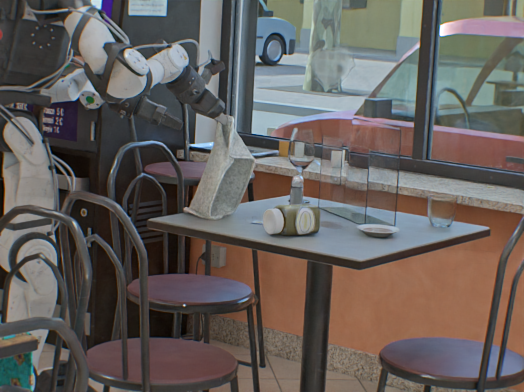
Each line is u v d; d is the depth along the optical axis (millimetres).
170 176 4583
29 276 3635
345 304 4885
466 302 4574
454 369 3403
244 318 5186
